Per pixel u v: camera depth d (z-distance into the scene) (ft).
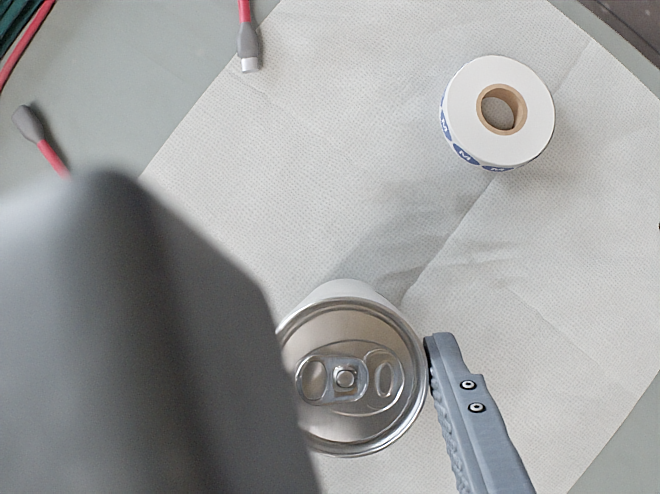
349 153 1.102
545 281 1.100
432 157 1.101
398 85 1.100
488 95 1.080
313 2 1.100
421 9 1.099
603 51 1.096
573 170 1.099
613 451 1.104
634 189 1.098
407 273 1.102
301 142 1.103
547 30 1.097
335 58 1.101
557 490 1.102
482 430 0.451
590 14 1.099
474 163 1.072
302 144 1.103
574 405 1.101
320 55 1.101
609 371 1.100
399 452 1.105
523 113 1.031
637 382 1.099
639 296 1.099
